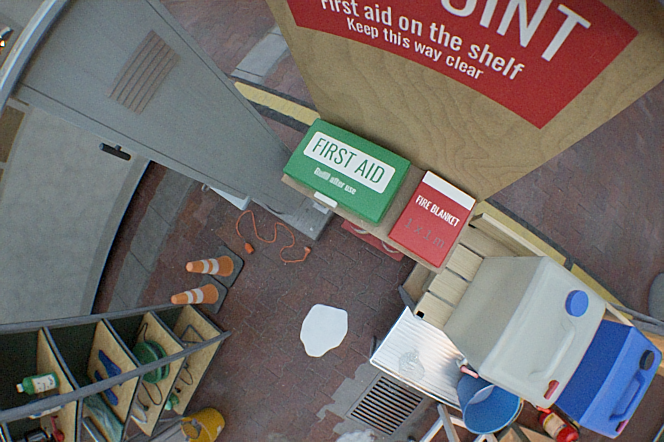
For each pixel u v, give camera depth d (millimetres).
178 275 1871
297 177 625
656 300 1013
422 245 600
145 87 313
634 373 308
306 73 513
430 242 597
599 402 326
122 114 304
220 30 2205
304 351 1618
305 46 411
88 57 204
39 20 108
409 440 1342
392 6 235
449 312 768
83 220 1542
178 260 1887
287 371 1618
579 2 98
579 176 1400
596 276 1273
